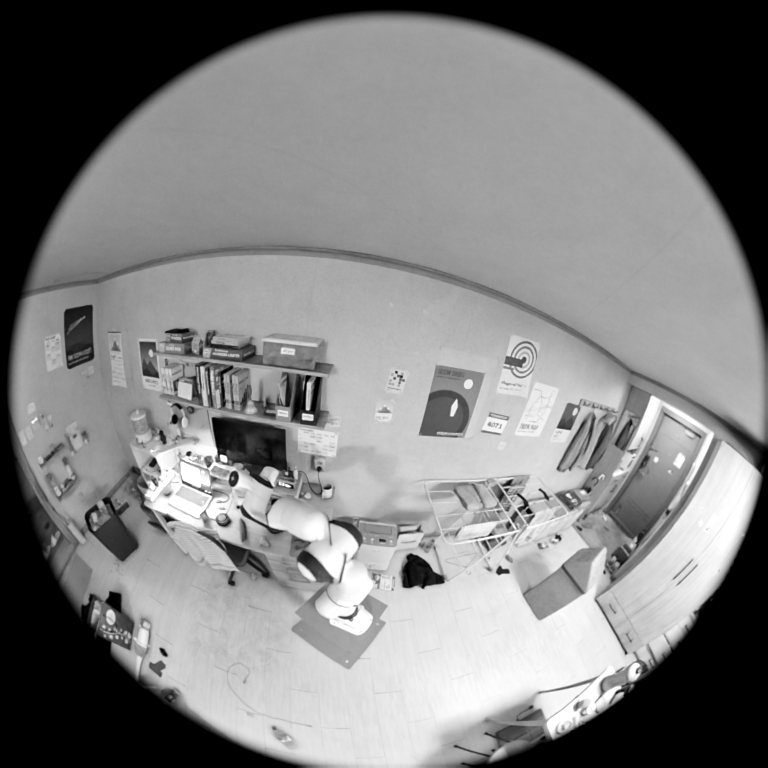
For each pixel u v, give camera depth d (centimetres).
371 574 148.1
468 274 97.0
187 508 88.1
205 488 105.3
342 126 15.2
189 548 70.4
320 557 43.8
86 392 64.5
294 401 115.2
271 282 100.0
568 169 12.2
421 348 125.0
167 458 109.3
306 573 40.6
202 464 124.5
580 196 16.1
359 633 59.4
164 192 17.2
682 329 23.2
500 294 113.8
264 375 118.8
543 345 133.6
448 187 30.4
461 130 13.7
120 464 110.9
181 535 67.0
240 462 121.8
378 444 145.6
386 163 25.5
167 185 15.4
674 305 19.5
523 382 142.3
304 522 48.5
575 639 55.1
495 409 147.5
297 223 59.7
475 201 32.8
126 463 121.8
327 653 71.7
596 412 171.4
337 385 127.1
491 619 105.3
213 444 129.2
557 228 29.3
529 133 9.5
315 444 139.9
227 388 101.8
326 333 115.3
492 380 138.5
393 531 149.0
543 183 18.4
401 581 145.0
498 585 139.5
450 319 120.4
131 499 102.8
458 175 25.4
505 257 59.2
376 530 147.3
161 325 92.7
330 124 14.5
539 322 126.7
